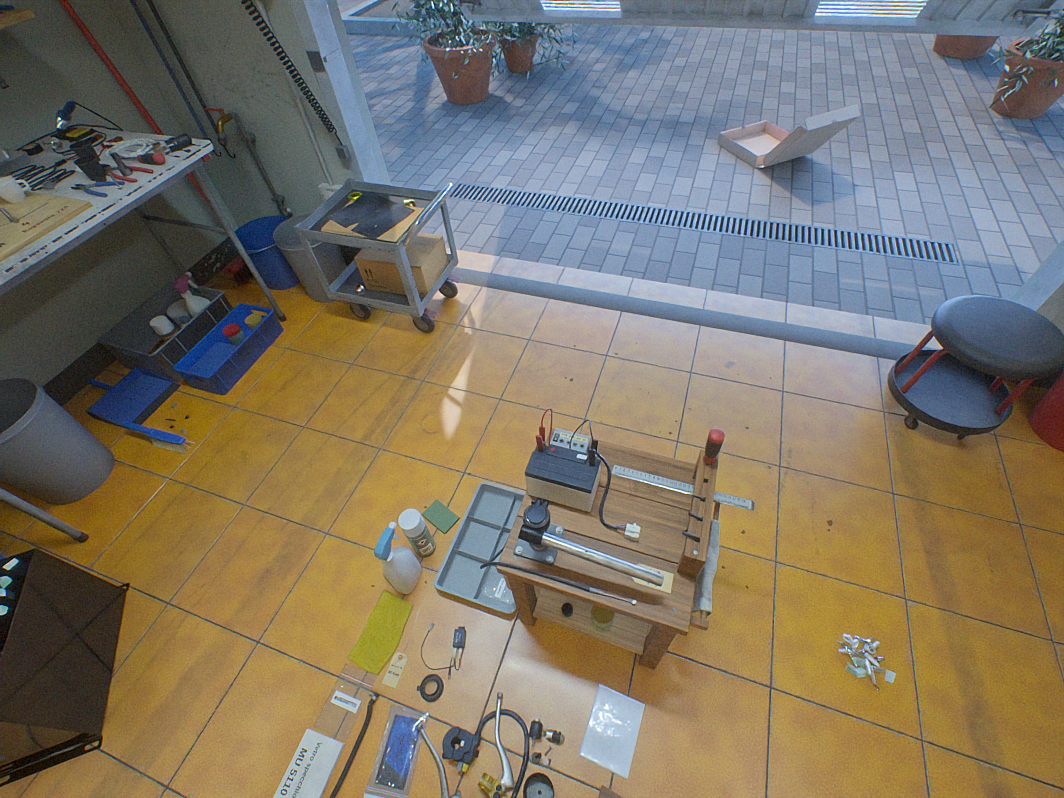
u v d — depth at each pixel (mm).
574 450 1098
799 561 1446
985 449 1642
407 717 1254
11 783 1219
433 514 1602
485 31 3672
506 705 1261
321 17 1716
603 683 1279
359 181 2062
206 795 1180
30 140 1753
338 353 2120
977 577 1388
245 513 1656
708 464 1085
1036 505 1510
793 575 1422
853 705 1217
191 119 2168
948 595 1363
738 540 1496
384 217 1912
